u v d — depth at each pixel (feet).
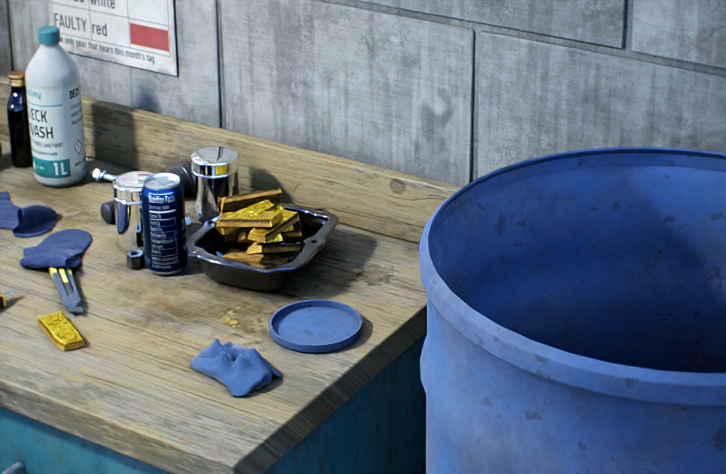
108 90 8.435
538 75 6.974
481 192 6.228
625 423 4.930
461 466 5.481
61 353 6.516
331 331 6.640
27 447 6.450
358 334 6.598
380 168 7.443
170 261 7.110
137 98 8.339
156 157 8.150
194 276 7.140
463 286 6.226
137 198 7.242
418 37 7.254
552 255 6.545
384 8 7.321
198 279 7.113
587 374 4.890
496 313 6.467
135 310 6.851
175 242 7.090
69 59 7.900
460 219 6.107
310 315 6.769
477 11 7.038
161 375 6.349
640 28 6.631
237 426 6.000
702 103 6.587
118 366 6.416
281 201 7.786
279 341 6.547
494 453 5.260
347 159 7.546
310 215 7.375
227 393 6.219
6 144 8.600
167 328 6.702
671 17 6.537
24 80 8.178
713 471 4.937
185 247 7.049
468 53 7.136
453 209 6.084
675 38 6.558
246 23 7.774
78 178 8.070
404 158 7.521
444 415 5.493
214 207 7.574
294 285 7.050
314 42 7.586
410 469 7.208
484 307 6.397
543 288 6.576
